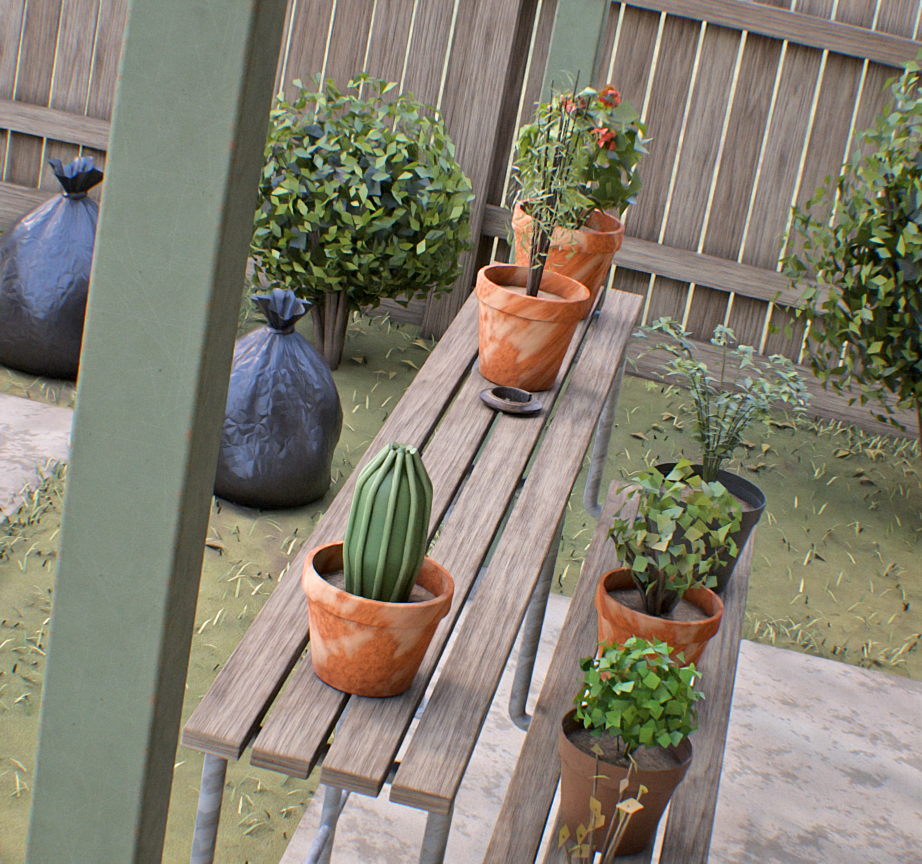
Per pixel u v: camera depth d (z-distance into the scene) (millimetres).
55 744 1619
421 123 5271
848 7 5543
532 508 2720
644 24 5653
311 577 2146
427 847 2117
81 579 1573
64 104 5998
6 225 6109
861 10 5539
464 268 5807
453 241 5340
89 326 1514
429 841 2114
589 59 4035
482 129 5688
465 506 2686
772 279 5744
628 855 2627
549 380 3135
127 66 1454
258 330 4628
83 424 1537
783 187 5714
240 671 2175
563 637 3174
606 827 2598
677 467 2975
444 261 5812
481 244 5906
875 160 5105
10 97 6020
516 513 2695
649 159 5756
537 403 3048
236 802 3476
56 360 5040
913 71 5561
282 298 4651
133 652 1583
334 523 2564
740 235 5772
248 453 4553
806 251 5753
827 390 5829
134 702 1596
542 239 3103
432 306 5854
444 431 2916
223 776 2141
